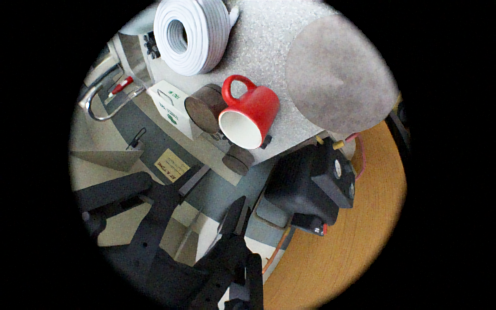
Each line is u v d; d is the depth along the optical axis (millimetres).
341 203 246
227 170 518
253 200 518
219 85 214
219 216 444
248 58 135
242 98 141
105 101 354
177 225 337
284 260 388
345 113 71
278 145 274
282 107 181
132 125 418
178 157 468
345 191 223
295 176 296
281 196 303
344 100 63
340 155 263
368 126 59
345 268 133
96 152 154
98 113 321
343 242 221
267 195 381
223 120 169
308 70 66
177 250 199
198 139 519
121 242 86
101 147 306
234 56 141
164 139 467
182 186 61
